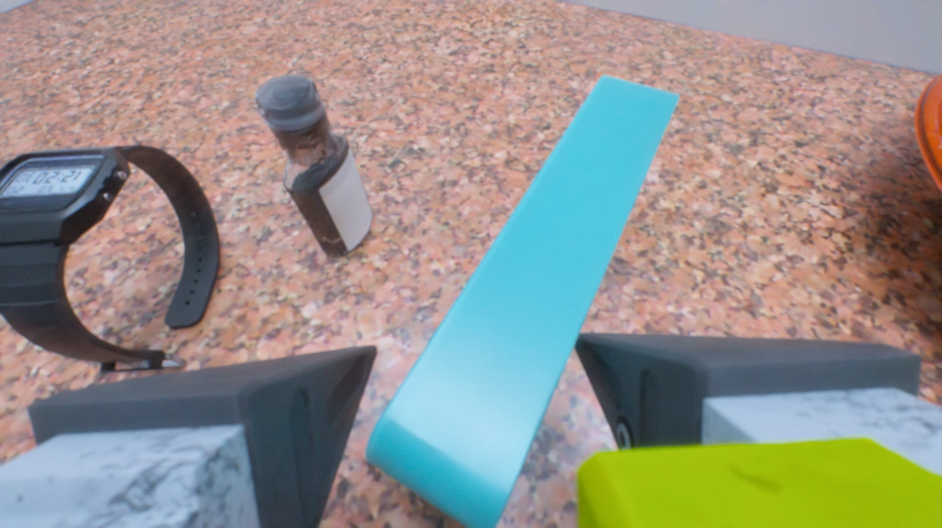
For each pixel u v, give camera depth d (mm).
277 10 315
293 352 150
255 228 186
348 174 152
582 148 121
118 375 146
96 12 316
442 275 169
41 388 143
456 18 304
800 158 209
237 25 301
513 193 197
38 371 147
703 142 217
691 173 203
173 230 185
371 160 212
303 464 60
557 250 99
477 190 198
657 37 284
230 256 176
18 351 152
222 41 287
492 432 75
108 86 255
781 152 212
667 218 186
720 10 277
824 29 260
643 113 131
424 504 122
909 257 172
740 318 156
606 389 80
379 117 233
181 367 147
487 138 221
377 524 119
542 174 115
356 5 318
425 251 177
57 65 270
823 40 264
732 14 275
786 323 155
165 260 175
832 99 239
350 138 223
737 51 271
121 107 242
